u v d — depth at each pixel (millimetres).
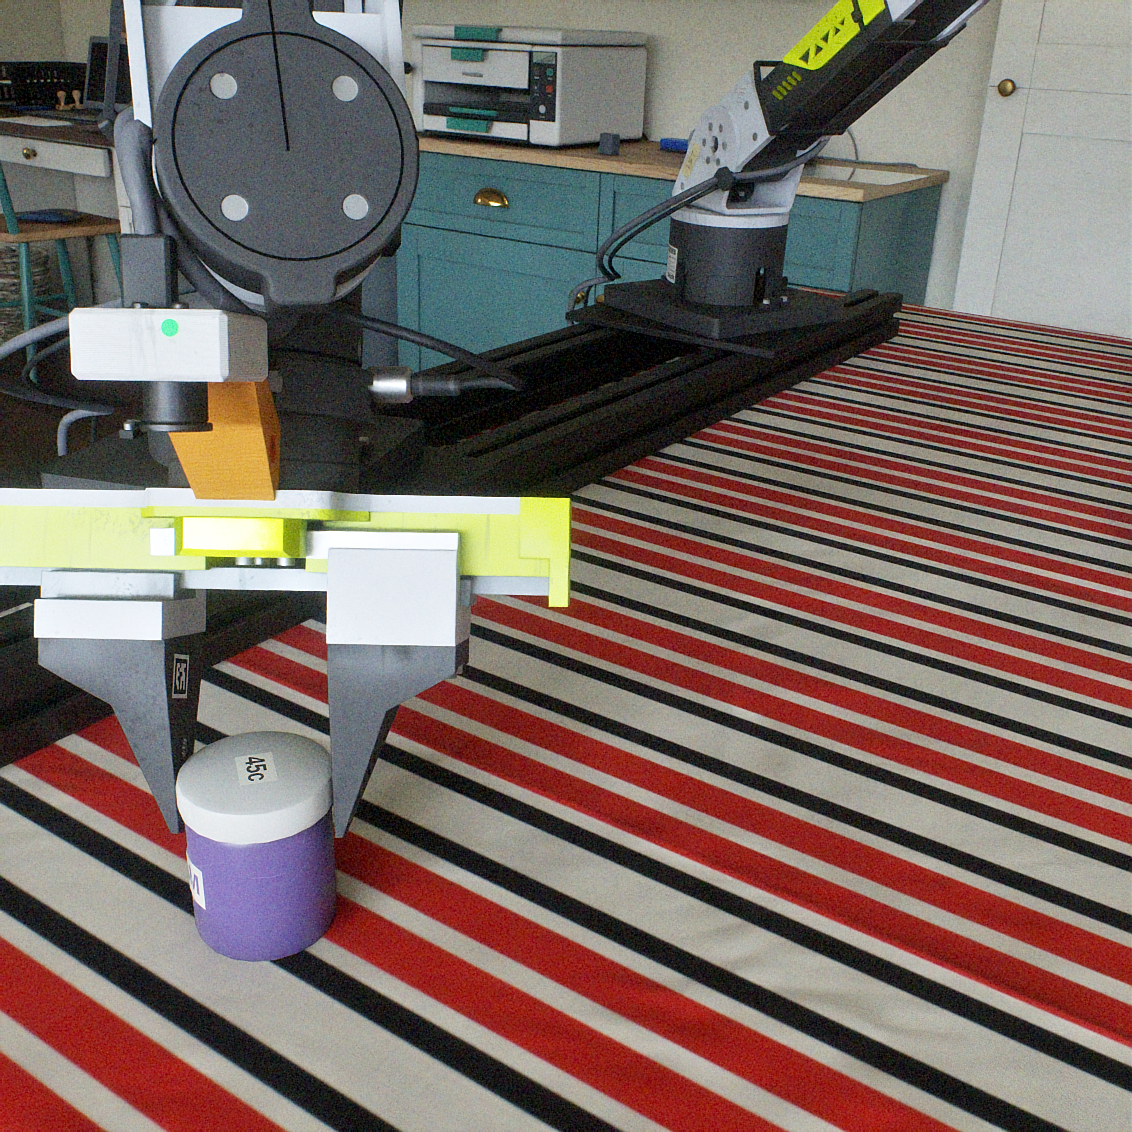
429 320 3135
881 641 594
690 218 973
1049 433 912
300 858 370
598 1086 341
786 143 924
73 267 4519
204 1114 328
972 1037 363
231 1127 324
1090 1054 359
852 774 488
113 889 409
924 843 448
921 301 2842
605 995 373
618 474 796
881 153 2839
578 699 533
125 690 366
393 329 340
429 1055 349
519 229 2881
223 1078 339
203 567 372
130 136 288
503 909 407
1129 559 698
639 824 452
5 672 459
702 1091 341
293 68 297
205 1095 334
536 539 367
